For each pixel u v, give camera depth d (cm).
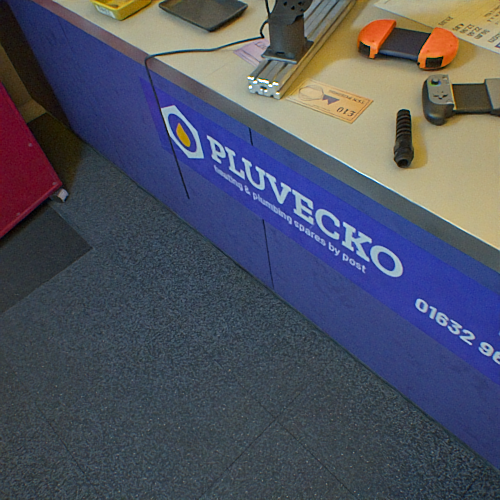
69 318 173.7
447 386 113.4
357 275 111.6
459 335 96.5
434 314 98.3
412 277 95.8
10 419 153.2
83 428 148.9
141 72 128.7
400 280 99.7
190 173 148.5
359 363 152.2
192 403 150.1
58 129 242.2
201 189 150.1
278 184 112.1
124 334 167.4
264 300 169.7
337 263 115.1
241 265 177.0
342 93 81.8
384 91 81.1
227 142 117.6
